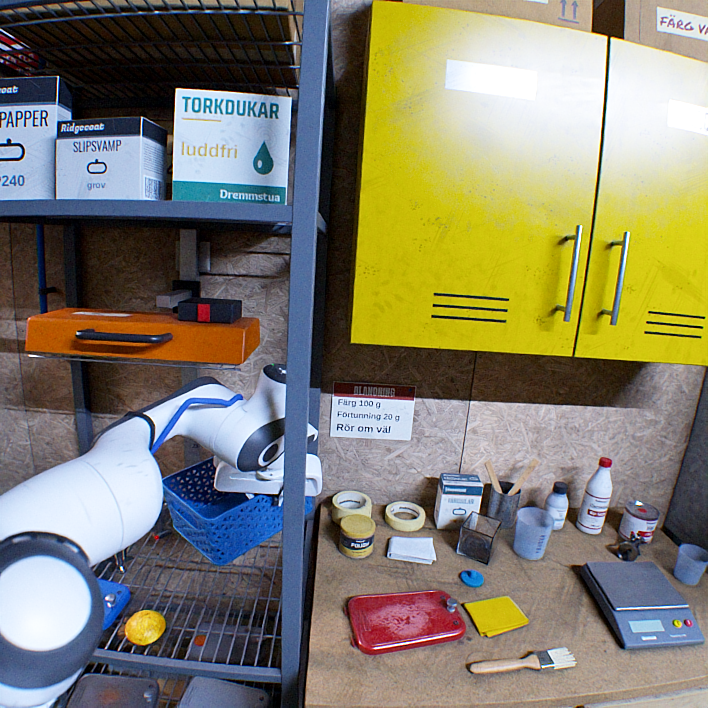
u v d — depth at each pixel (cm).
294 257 54.7
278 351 110.6
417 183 74.6
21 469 117.3
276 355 110.8
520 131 72.7
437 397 114.1
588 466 119.7
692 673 65.2
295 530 63.5
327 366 111.7
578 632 77.1
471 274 78.3
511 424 116.2
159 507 47.3
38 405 112.8
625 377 113.8
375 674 68.1
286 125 60.5
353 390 112.7
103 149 58.3
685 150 73.3
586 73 70.3
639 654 70.8
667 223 76.5
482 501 121.4
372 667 69.5
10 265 104.1
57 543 32.4
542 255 77.7
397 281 78.4
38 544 30.7
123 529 42.2
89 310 83.2
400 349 111.0
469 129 72.6
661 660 68.9
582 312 80.3
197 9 55.7
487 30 68.7
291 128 98.5
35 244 103.1
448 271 78.2
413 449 117.3
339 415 114.2
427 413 115.0
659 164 74.0
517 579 92.4
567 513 119.1
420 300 79.3
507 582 91.4
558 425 116.6
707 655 68.7
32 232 102.4
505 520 110.8
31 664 24.5
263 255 105.1
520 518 116.3
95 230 102.8
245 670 71.1
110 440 49.3
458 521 109.7
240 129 59.4
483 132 72.7
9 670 23.9
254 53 71.0
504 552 101.7
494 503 111.7
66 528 37.0
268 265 105.7
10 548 29.4
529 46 69.3
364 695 64.1
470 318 80.2
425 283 78.6
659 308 80.3
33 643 25.1
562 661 69.3
